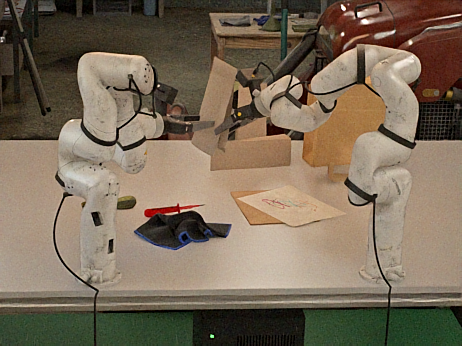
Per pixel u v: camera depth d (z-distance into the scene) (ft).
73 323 14.335
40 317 14.457
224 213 11.967
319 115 10.782
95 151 9.898
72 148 10.030
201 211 11.999
